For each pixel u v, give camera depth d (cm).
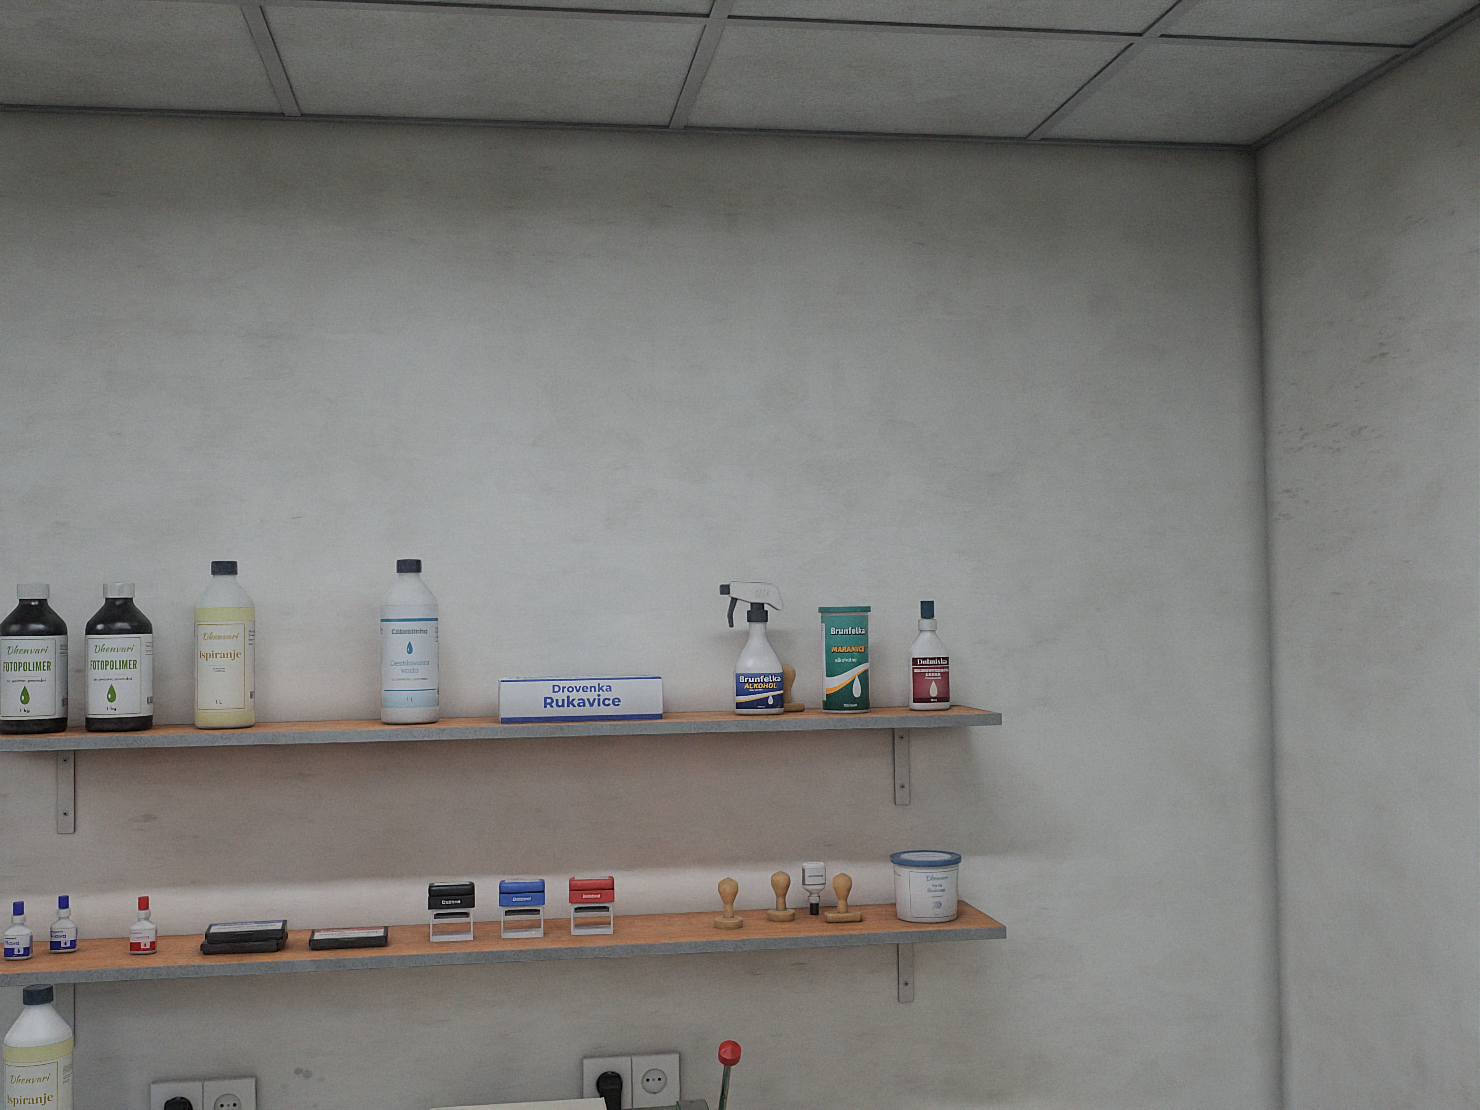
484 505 248.6
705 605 253.3
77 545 239.0
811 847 254.5
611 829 249.7
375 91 234.8
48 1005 208.1
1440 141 218.5
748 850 252.9
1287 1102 263.2
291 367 244.9
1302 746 257.2
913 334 260.3
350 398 246.0
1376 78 233.8
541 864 247.8
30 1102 203.9
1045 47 220.5
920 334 260.5
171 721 240.1
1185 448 266.8
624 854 249.9
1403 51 222.8
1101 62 226.9
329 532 244.8
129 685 225.1
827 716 235.9
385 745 244.9
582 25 209.7
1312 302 252.8
